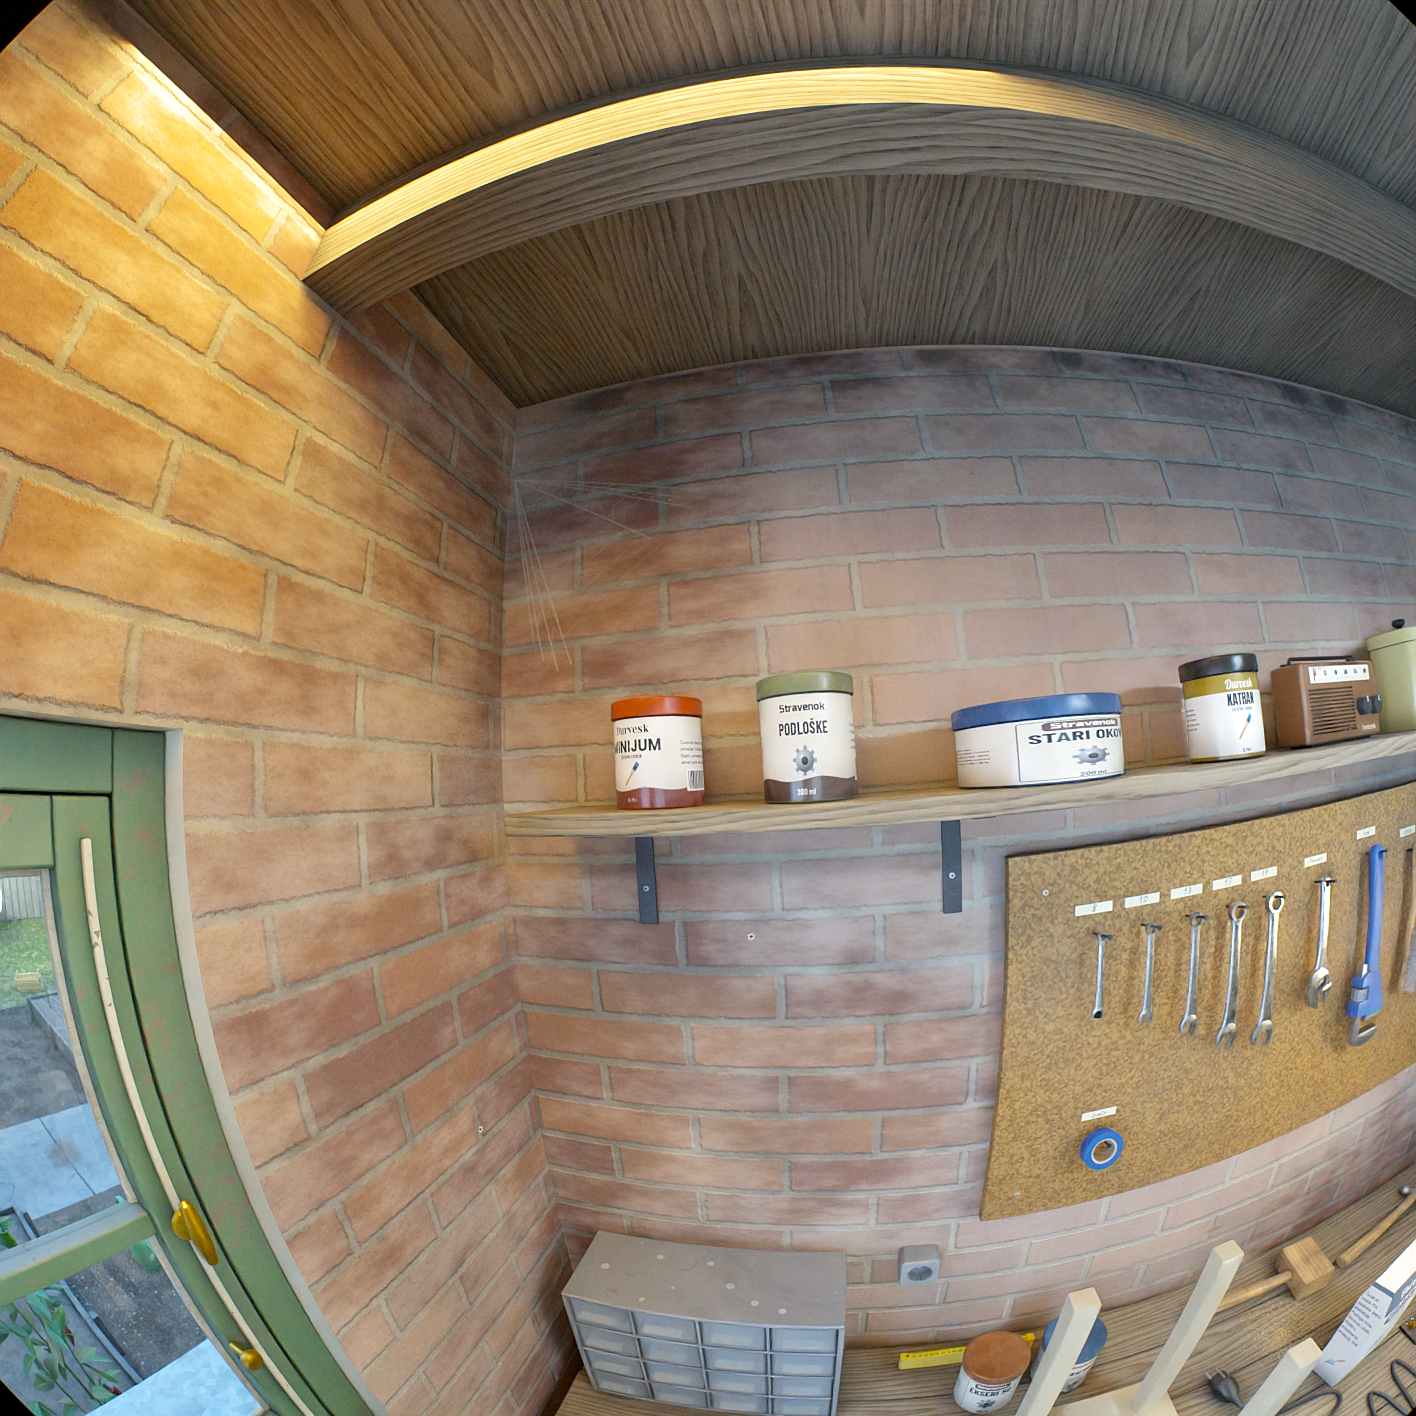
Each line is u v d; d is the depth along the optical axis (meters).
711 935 0.722
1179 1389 0.245
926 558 0.717
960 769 0.583
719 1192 0.677
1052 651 0.674
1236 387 0.632
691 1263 0.603
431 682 0.650
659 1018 0.723
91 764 0.248
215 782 0.342
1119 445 0.674
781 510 0.760
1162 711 0.634
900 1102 0.649
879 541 0.731
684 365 0.802
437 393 0.643
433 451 0.646
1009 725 0.510
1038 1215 0.577
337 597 0.493
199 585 0.328
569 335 0.705
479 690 0.756
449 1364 0.353
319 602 0.468
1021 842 0.659
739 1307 0.507
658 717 0.604
